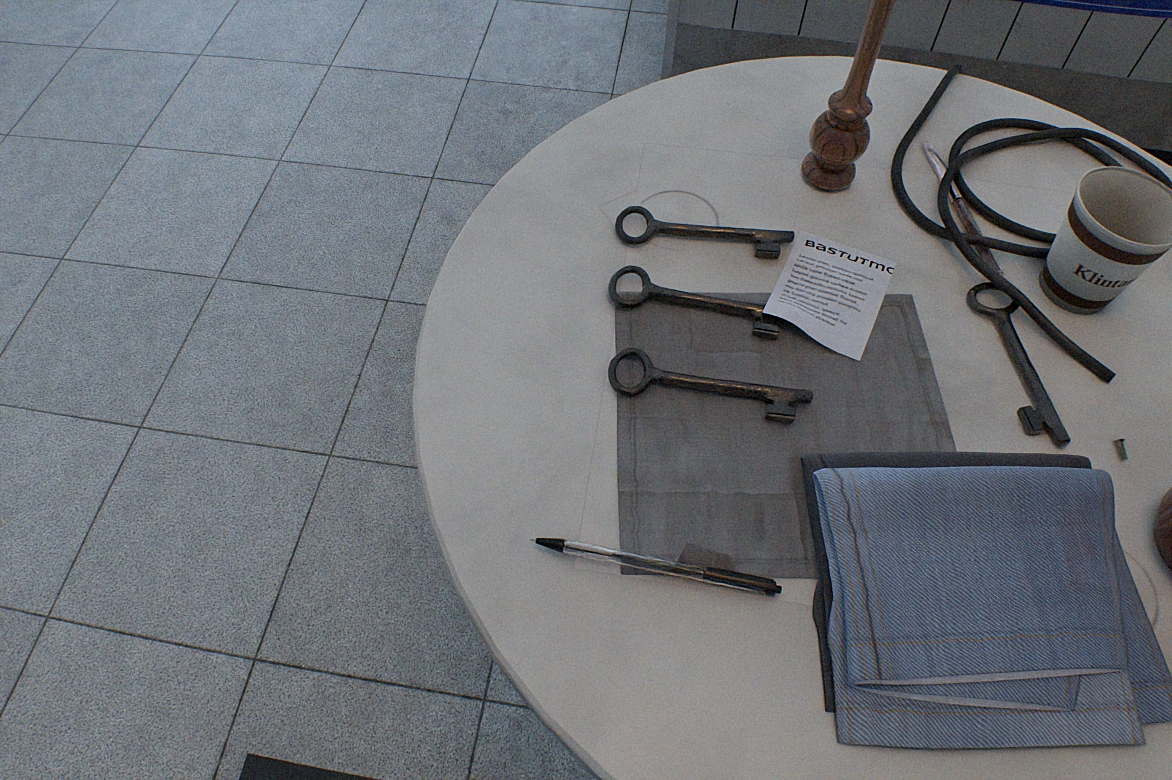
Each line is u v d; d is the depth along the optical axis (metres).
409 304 1.516
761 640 0.437
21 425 1.370
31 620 1.183
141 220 1.638
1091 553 0.447
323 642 1.170
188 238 1.610
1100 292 0.535
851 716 0.410
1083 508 0.456
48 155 1.753
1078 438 0.506
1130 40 1.472
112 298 1.525
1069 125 0.674
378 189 1.686
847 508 0.449
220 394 1.406
